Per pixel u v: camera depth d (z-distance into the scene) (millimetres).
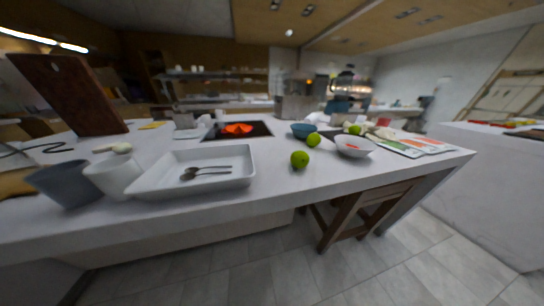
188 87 3545
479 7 1543
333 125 826
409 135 720
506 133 772
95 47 1948
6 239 187
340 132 738
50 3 1644
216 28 2674
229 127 783
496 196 806
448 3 1523
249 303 653
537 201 673
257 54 3538
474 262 798
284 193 300
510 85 2193
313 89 3817
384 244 918
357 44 3133
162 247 745
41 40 1436
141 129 745
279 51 3629
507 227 772
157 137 628
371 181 384
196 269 779
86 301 629
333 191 353
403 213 784
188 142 572
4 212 229
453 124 1038
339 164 418
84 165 244
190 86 3545
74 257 605
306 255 862
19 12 1380
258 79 3902
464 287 690
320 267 799
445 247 887
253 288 707
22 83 1379
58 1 1692
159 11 2031
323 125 879
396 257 840
